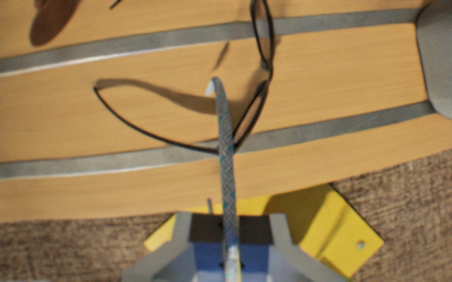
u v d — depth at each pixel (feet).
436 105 1.218
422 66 1.237
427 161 3.180
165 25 1.022
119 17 0.980
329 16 1.173
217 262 0.303
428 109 1.251
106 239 2.281
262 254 0.308
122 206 0.922
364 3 1.224
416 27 1.247
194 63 1.038
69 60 0.911
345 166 1.143
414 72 1.256
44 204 0.830
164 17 1.023
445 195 3.210
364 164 1.164
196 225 0.316
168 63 1.014
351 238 2.845
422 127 1.244
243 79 1.077
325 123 1.132
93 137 0.920
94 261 2.207
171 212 2.485
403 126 1.221
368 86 1.196
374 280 2.908
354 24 1.197
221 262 0.313
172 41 1.018
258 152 1.067
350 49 1.190
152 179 0.963
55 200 0.847
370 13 1.220
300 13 1.152
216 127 1.038
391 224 3.011
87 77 0.932
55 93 0.891
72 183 0.877
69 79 0.912
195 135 1.017
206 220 0.327
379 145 1.186
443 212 3.187
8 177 0.792
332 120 1.140
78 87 0.920
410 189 3.100
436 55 1.155
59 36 0.911
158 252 0.265
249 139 1.056
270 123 1.087
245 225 0.330
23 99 0.848
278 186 1.073
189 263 0.286
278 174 1.077
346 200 2.910
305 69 1.137
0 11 0.836
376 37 1.224
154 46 1.000
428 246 3.106
